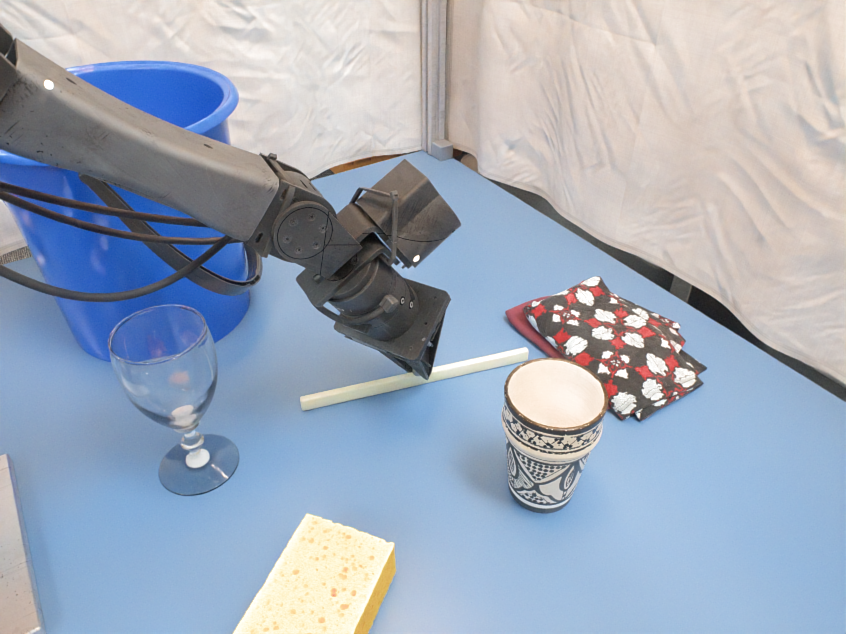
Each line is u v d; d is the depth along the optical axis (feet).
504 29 3.230
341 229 1.657
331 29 3.421
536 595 1.769
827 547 1.876
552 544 1.889
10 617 1.683
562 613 1.729
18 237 3.139
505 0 3.156
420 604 1.751
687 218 2.789
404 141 3.940
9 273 1.345
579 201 3.224
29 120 1.226
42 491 2.046
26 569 1.788
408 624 1.709
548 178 3.436
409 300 2.005
